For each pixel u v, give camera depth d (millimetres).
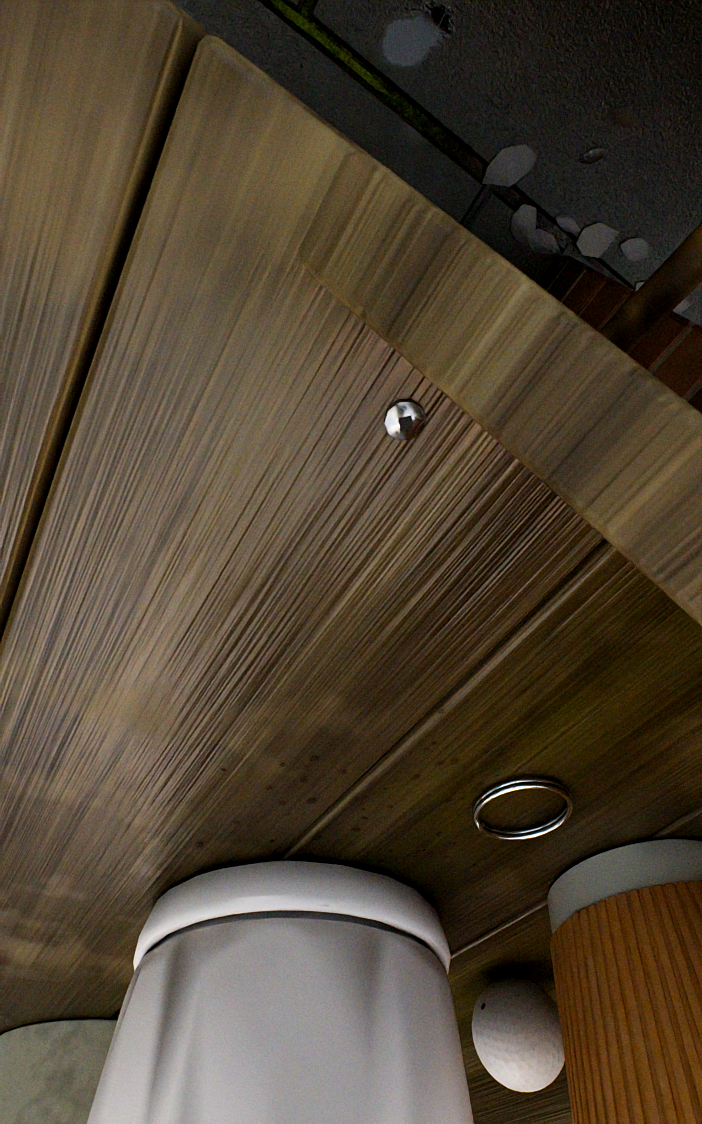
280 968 172
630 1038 162
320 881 195
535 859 209
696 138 770
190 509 118
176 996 174
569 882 209
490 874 215
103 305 101
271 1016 162
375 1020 167
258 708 155
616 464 72
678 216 824
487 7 689
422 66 721
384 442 110
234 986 170
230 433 108
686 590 71
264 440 109
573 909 202
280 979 170
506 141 768
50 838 194
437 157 777
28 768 170
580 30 702
